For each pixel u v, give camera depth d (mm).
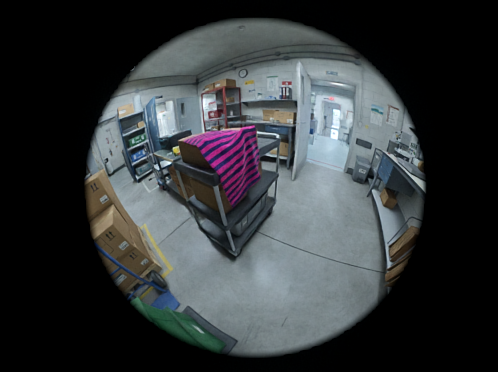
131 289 522
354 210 1503
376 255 836
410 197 901
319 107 5313
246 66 2270
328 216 1481
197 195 932
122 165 3926
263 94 2585
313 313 572
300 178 2296
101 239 355
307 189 2003
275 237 1301
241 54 2019
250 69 2290
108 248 399
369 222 1260
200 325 426
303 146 2245
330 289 722
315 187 2042
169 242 1182
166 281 777
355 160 2208
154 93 2209
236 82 2688
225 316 604
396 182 944
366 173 1910
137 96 1626
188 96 3291
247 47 1656
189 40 971
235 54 1987
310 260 1023
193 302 669
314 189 1995
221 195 750
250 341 421
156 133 2348
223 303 706
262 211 1336
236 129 894
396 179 932
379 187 1666
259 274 957
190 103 3412
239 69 2400
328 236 1227
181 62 1734
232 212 862
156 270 814
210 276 919
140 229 1192
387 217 1038
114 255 437
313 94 4865
